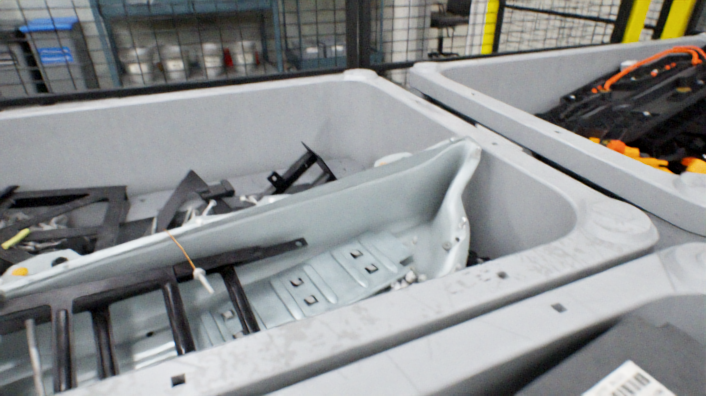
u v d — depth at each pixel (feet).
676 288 1.261
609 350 0.998
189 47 12.369
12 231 2.362
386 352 1.069
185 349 1.415
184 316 1.516
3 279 1.537
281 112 3.305
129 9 9.745
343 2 13.472
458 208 2.011
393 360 1.047
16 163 2.769
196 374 1.017
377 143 3.369
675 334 1.040
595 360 0.974
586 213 1.569
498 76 3.928
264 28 12.674
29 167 2.808
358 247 2.135
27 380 1.608
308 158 2.924
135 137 2.976
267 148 3.394
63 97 3.192
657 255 1.396
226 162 3.315
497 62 3.855
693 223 1.717
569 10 9.336
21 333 1.638
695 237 1.739
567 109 3.656
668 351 0.998
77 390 0.983
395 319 1.163
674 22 5.463
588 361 0.972
